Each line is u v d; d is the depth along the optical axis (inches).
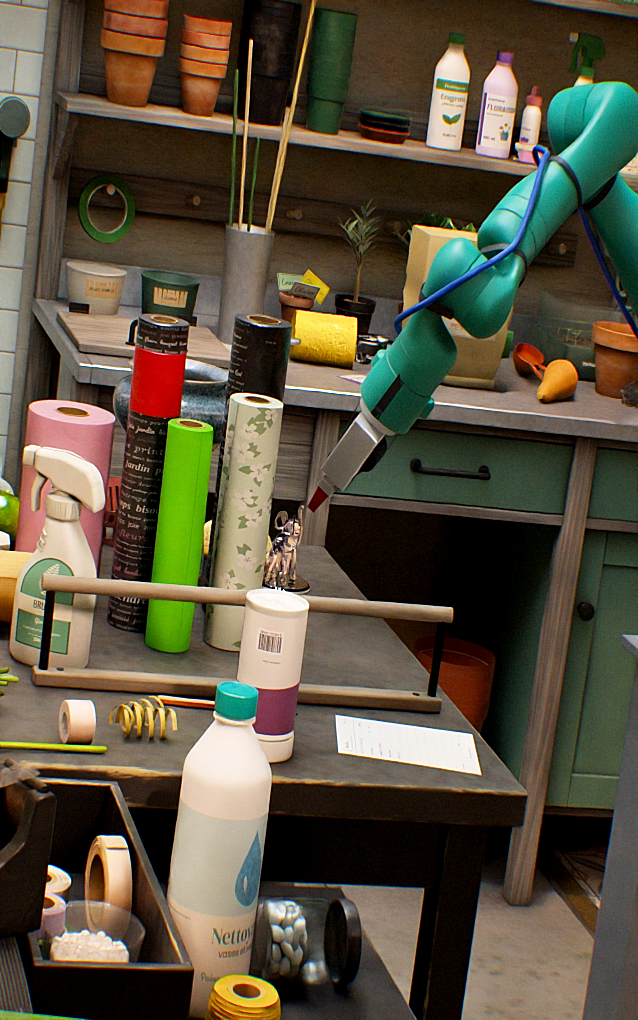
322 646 98.82
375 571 189.62
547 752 169.91
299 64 178.40
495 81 176.10
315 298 178.18
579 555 166.96
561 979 160.92
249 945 72.54
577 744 171.98
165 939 69.96
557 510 166.22
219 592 89.28
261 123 171.87
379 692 92.12
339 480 102.70
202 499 93.75
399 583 190.42
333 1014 74.11
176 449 92.99
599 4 174.28
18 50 172.23
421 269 163.34
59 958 70.63
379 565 189.59
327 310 182.07
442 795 84.72
